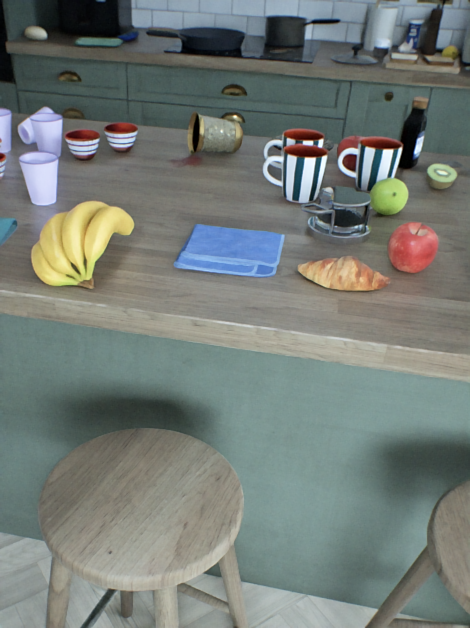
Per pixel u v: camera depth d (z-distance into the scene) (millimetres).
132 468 978
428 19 2696
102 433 1376
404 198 1113
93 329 1213
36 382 1328
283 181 1181
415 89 2339
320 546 1441
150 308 855
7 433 1442
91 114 2659
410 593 1101
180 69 2472
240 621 1216
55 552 850
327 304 880
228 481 960
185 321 845
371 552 1416
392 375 1130
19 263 950
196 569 837
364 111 2420
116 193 1201
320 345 822
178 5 2866
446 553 863
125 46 2529
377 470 1270
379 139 1249
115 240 1028
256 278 937
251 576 1560
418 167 1393
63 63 2554
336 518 1376
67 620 1478
